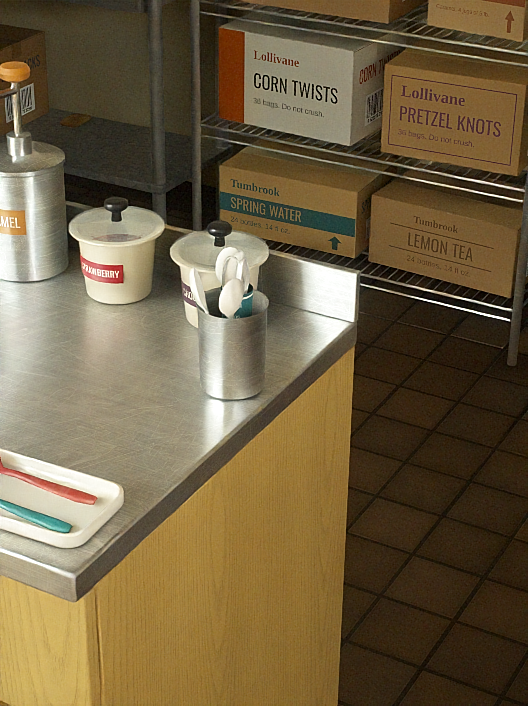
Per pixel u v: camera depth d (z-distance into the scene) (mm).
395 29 3690
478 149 3475
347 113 3595
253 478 1659
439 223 3616
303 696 1988
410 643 2642
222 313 1630
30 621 1437
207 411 1616
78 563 1362
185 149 4184
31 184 1845
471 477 3143
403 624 2691
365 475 3142
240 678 1771
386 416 3369
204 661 1662
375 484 3111
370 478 3131
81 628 1402
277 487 1728
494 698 2513
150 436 1567
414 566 2851
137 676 1518
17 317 1817
